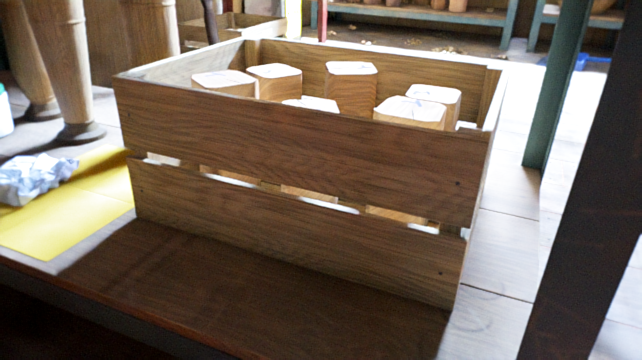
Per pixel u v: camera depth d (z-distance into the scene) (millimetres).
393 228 486
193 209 597
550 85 769
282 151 502
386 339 463
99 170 771
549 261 278
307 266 558
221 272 548
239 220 572
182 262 562
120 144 870
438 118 489
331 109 566
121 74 564
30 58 904
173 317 481
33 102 957
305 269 558
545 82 770
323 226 522
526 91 1901
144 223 636
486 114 681
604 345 695
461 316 495
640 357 677
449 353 450
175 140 559
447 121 617
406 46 2646
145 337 506
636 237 252
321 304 505
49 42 778
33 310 724
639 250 918
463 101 709
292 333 467
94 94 1133
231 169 542
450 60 691
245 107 497
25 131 912
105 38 1675
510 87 1946
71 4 770
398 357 444
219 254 579
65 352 654
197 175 568
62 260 559
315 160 489
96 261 559
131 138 588
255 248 581
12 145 851
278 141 498
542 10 2483
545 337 301
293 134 487
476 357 447
